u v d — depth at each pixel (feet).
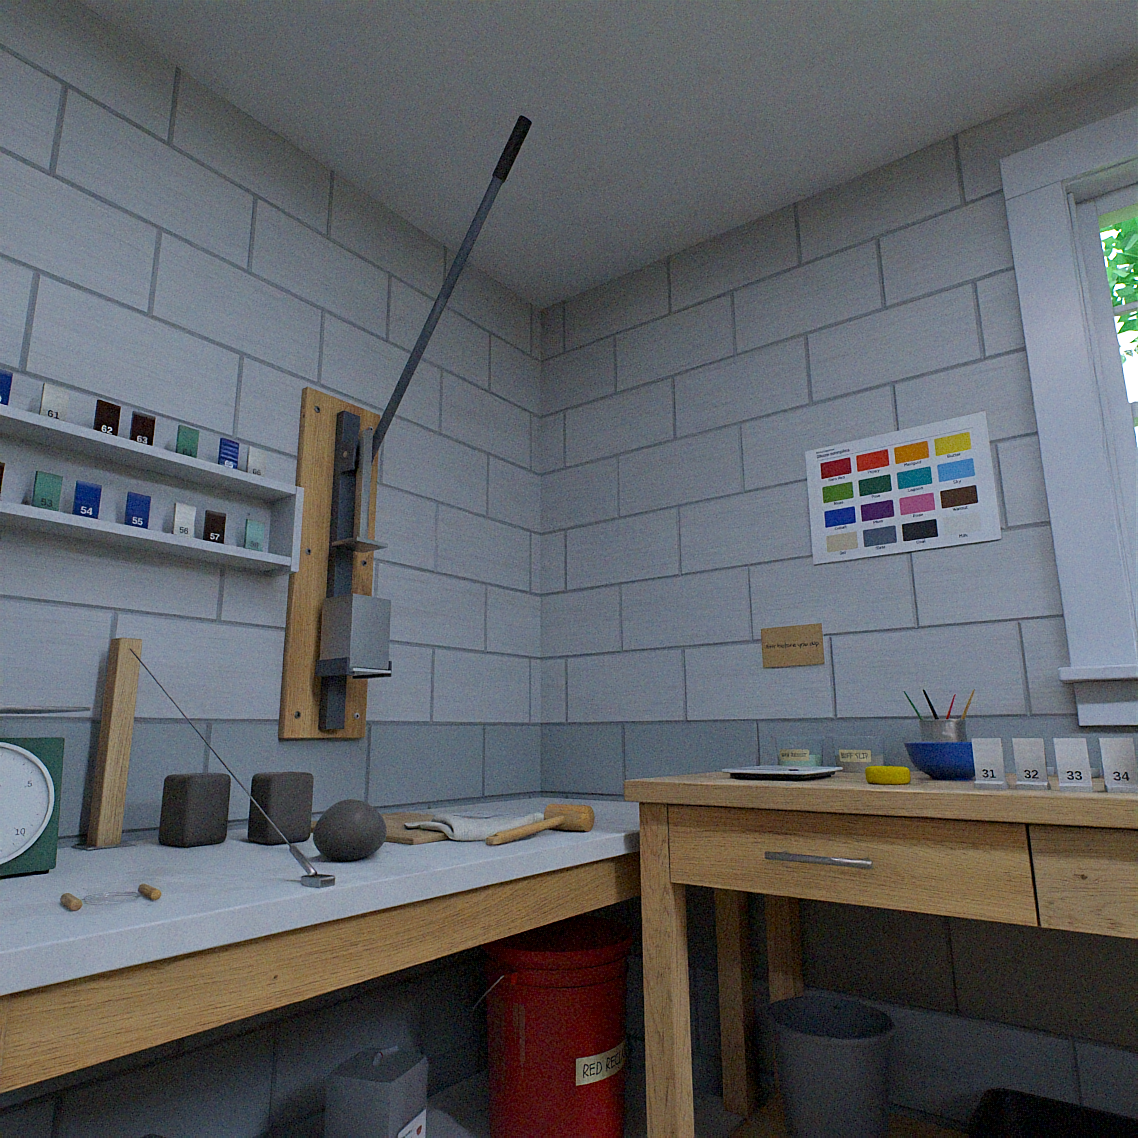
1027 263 5.765
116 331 5.031
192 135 5.651
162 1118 4.635
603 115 6.091
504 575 7.763
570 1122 5.150
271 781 4.441
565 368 8.493
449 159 6.547
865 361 6.455
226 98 5.907
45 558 4.533
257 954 2.963
